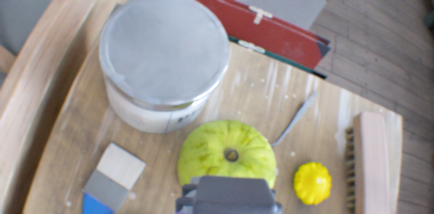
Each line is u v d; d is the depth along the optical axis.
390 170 0.439
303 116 0.431
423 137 1.665
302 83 0.450
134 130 0.369
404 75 1.797
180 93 0.290
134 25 0.304
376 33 1.857
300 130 0.422
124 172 0.339
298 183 0.375
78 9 0.374
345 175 0.416
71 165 0.335
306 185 0.371
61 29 0.345
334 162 0.418
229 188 0.131
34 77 0.316
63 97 0.452
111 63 0.284
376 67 1.742
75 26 0.387
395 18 1.988
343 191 0.406
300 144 0.415
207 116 0.397
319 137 0.426
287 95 0.437
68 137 0.345
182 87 0.293
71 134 0.347
